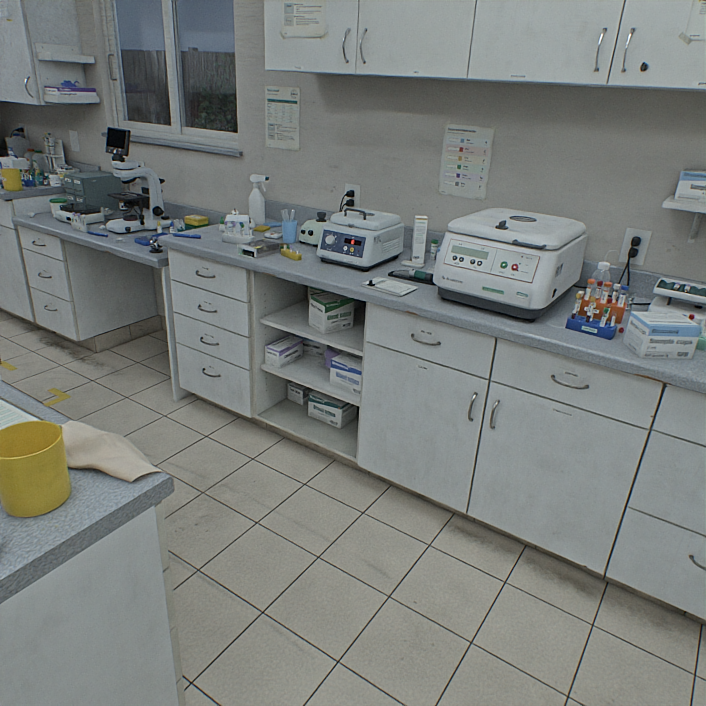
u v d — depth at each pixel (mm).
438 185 2448
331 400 2630
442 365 2024
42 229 3141
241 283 2444
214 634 1779
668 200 1863
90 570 951
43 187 3460
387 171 2563
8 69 3355
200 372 2810
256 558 2070
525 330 1782
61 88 3263
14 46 3251
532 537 2041
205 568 2016
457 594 1968
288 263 2309
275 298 2584
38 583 872
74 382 3168
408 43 1996
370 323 2130
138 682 1133
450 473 2152
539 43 1769
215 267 2502
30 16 3152
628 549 1849
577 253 1961
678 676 1729
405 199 2559
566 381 1780
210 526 2206
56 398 3005
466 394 1999
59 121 3778
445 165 2401
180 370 2897
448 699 1627
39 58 3228
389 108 2460
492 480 2056
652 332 1602
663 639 1846
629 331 1698
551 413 1843
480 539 2216
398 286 2090
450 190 2424
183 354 2839
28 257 3375
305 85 2653
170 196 3415
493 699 1634
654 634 1861
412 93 2381
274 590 1944
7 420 1177
